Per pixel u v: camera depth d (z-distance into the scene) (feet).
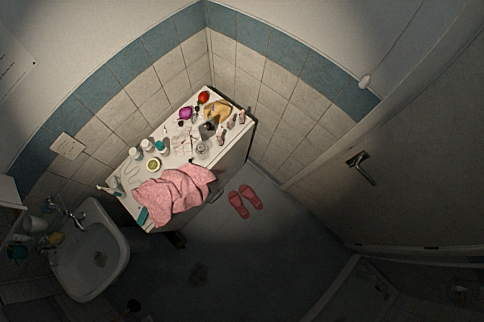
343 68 1.583
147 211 2.828
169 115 3.574
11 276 2.296
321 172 3.386
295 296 4.513
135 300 4.749
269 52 2.202
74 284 2.779
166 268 5.086
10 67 1.052
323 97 2.097
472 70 0.515
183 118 3.285
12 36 0.905
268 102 3.058
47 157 1.984
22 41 1.012
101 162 2.932
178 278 4.972
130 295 4.843
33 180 1.960
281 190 5.559
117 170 3.191
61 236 2.781
